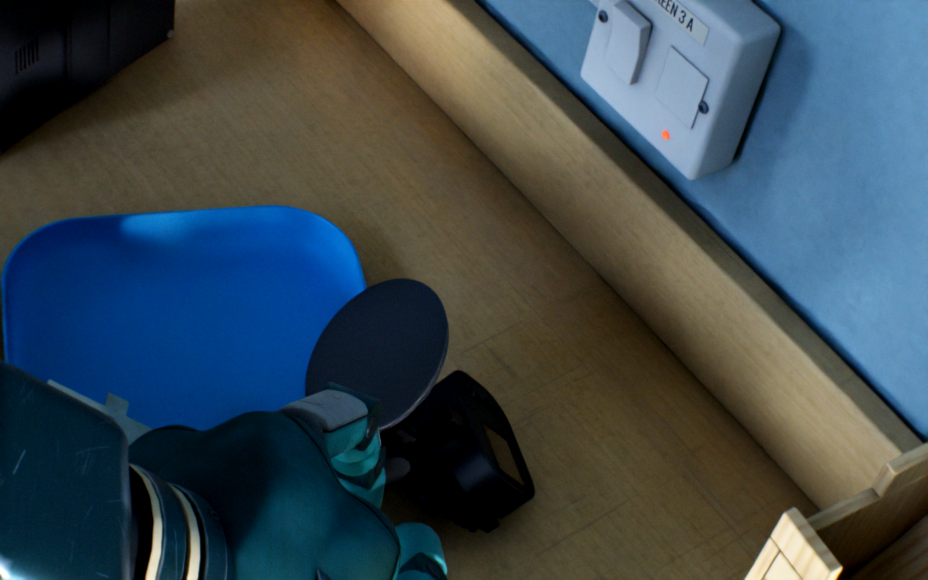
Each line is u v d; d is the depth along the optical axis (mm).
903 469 394
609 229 755
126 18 803
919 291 623
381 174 803
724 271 695
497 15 810
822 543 372
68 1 742
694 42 638
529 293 761
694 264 708
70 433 339
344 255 736
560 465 688
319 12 894
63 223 705
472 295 753
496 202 803
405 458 589
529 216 800
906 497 415
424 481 642
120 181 767
